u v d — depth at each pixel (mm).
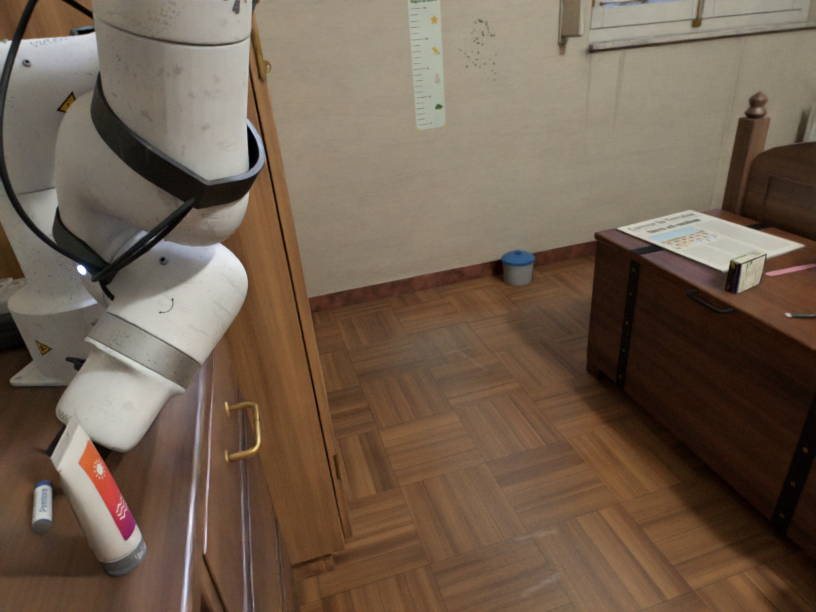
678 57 2260
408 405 1674
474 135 2156
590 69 2173
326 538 1104
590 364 1721
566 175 2353
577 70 2160
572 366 1783
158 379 364
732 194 1592
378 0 1848
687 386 1303
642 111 2322
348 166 2067
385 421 1615
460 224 2310
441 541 1225
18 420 452
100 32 269
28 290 508
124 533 301
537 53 2084
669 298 1301
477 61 2033
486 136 2172
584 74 2175
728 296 1141
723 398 1198
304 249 2160
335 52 1881
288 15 1792
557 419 1558
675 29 2287
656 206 2563
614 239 1471
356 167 2077
